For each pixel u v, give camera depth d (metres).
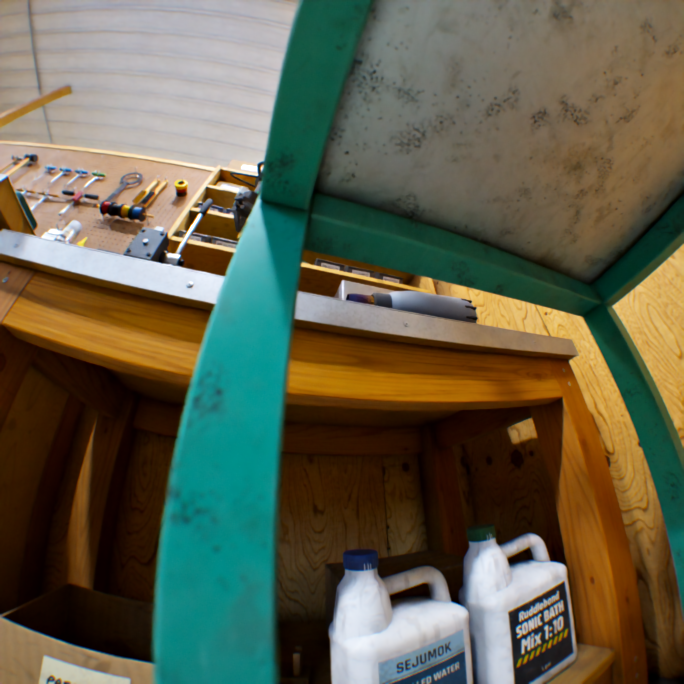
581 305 0.247
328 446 0.715
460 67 0.119
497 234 0.211
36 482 0.310
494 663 0.154
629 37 0.085
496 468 0.713
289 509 0.603
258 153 2.856
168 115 2.343
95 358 0.224
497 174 0.170
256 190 0.547
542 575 0.241
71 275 0.246
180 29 1.718
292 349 0.314
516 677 0.129
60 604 0.125
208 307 0.303
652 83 0.102
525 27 0.097
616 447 0.406
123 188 1.084
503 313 0.866
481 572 0.259
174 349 0.260
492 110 0.136
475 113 0.138
